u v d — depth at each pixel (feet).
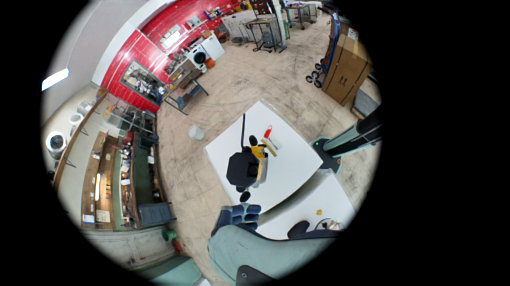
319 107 2.962
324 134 2.479
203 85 9.030
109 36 3.797
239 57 8.104
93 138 4.144
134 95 10.180
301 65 4.211
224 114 6.129
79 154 2.484
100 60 5.107
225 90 7.048
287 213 0.873
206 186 4.614
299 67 4.270
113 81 7.544
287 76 4.623
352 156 1.158
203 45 8.599
